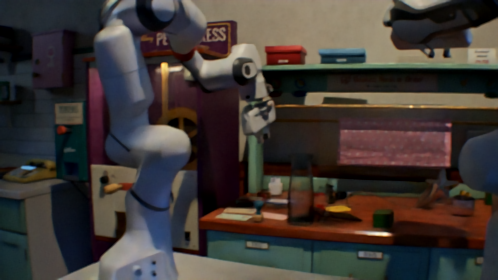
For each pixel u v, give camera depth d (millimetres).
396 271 1120
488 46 1523
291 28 1788
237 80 1252
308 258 1206
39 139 2304
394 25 802
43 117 2282
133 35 947
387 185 1603
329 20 1732
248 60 1276
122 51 912
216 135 1575
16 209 1684
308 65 1551
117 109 952
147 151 955
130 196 1002
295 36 1785
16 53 2342
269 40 1824
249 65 1275
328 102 1759
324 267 1189
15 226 1696
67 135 1660
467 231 1094
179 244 1517
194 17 1075
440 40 949
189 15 1061
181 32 1078
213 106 1543
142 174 973
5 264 1757
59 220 1881
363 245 1150
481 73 1453
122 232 1601
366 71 1582
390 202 1499
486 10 613
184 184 1491
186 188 1490
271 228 1226
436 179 1606
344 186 1660
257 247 1251
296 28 1781
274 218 1299
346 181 1656
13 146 2386
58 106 1665
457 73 1484
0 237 1742
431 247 1080
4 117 2399
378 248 1136
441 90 1509
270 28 1819
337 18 1720
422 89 1533
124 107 946
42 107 2280
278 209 1424
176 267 1128
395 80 1565
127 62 921
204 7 1915
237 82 1256
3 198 1711
